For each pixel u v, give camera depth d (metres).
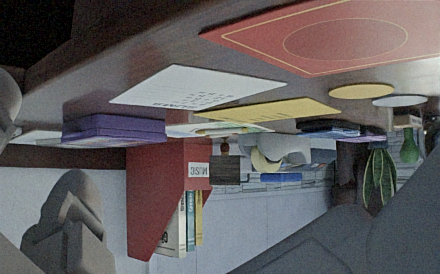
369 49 0.216
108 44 0.228
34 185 0.907
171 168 0.919
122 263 1.071
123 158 1.089
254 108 0.421
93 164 1.018
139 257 0.993
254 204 1.507
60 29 0.966
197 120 0.527
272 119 0.503
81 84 0.308
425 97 0.353
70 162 0.969
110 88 0.326
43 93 0.336
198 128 0.603
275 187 1.613
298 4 0.160
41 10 0.925
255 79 0.295
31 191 0.899
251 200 1.496
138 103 0.388
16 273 0.059
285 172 1.171
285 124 0.574
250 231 1.478
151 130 0.499
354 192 1.721
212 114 0.457
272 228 1.582
